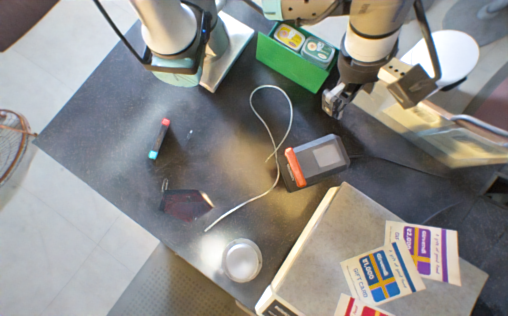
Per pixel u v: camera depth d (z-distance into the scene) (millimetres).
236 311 1408
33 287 1424
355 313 490
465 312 496
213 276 587
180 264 1442
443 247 511
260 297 581
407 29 1678
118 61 663
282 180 621
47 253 1448
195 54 451
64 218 1477
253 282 585
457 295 500
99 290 1421
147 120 640
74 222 1475
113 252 1452
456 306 497
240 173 622
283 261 593
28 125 1466
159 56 434
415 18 1674
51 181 1509
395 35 318
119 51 667
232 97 652
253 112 646
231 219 606
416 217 611
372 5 273
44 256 1446
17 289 1424
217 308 1409
